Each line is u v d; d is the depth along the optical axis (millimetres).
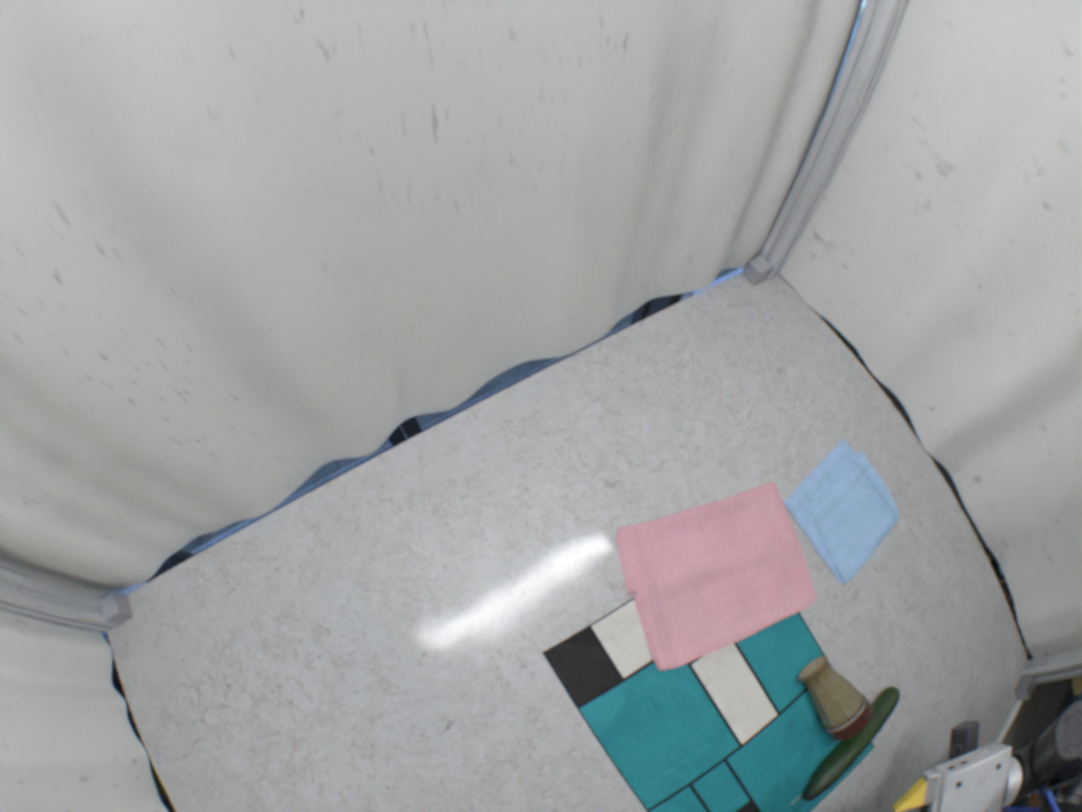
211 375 325
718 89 363
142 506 376
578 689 426
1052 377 290
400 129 250
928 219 410
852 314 627
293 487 522
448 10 199
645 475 547
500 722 408
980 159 284
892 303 543
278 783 345
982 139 263
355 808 342
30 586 262
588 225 425
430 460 553
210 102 164
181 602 443
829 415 589
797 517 512
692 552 489
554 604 473
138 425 284
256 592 462
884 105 371
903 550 483
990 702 328
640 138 355
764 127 421
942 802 136
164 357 274
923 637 416
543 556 499
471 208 357
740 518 509
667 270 631
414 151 273
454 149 297
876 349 606
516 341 572
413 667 435
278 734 378
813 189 530
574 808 355
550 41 245
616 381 610
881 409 596
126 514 367
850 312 628
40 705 192
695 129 406
